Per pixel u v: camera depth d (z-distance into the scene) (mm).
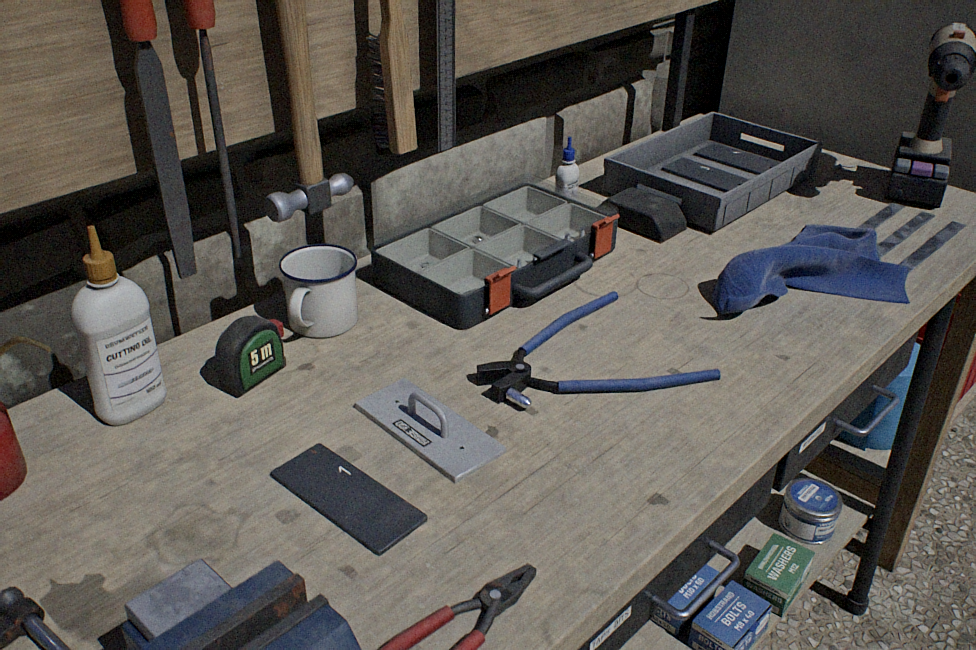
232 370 952
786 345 1076
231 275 1192
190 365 1021
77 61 830
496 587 748
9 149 816
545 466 889
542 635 721
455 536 809
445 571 774
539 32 1270
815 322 1120
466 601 737
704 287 1187
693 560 924
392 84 1029
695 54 1836
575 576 772
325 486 851
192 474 871
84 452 895
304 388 989
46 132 834
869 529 1737
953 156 1524
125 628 625
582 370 1026
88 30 827
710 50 1872
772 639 1777
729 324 1112
